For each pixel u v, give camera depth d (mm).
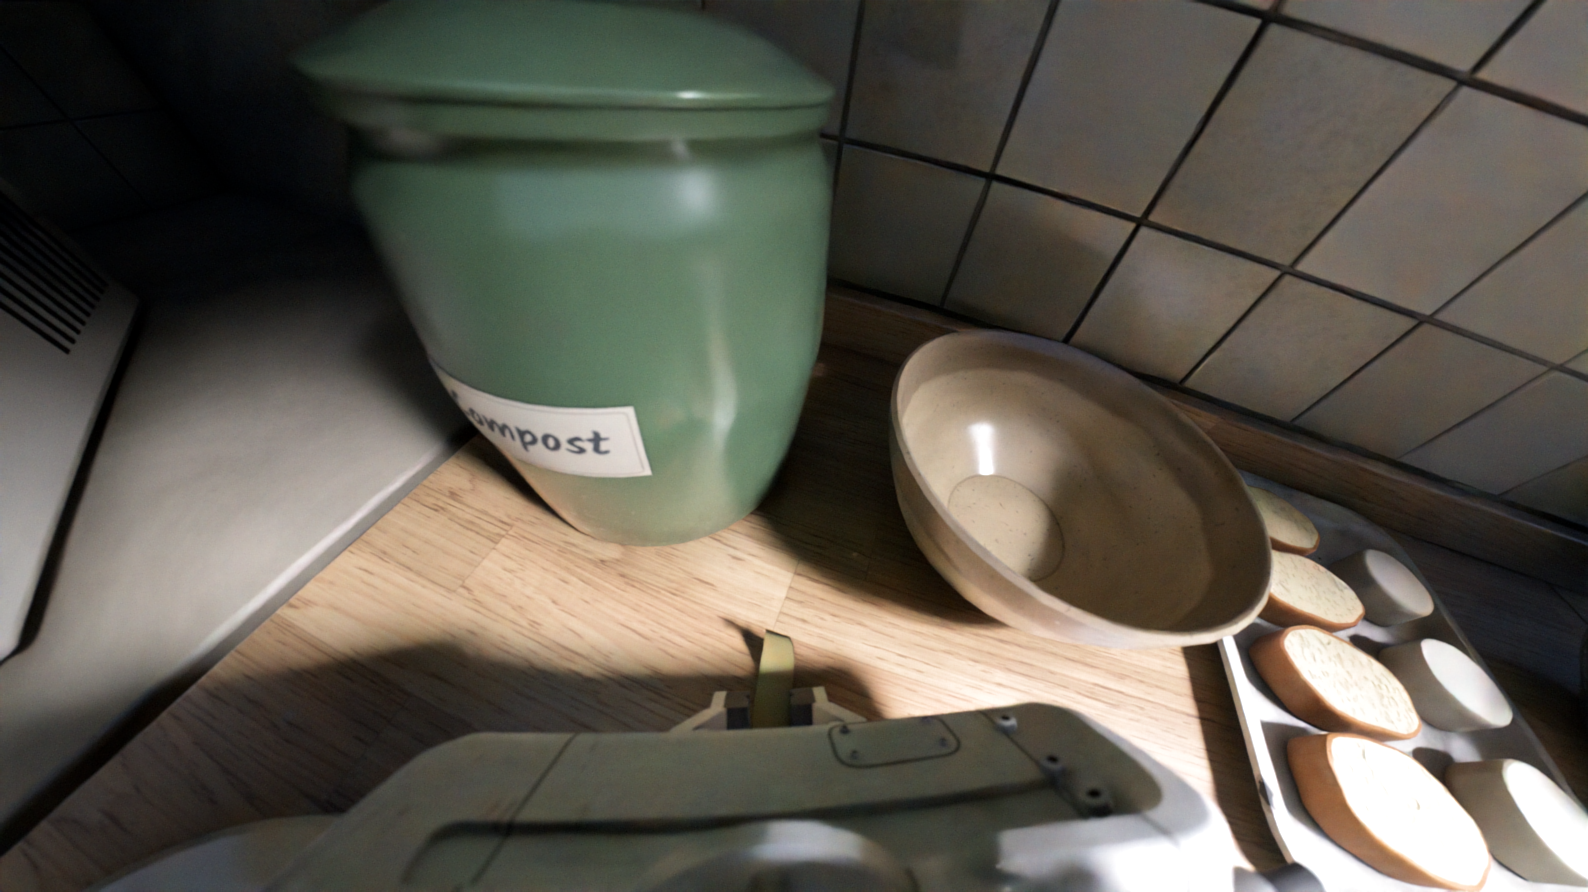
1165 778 78
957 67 213
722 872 57
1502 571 285
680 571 206
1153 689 192
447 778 88
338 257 383
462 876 65
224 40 327
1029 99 213
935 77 219
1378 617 226
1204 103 190
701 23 92
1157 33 178
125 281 315
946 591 218
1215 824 64
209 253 362
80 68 333
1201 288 250
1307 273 224
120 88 360
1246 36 168
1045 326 304
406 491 231
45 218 223
